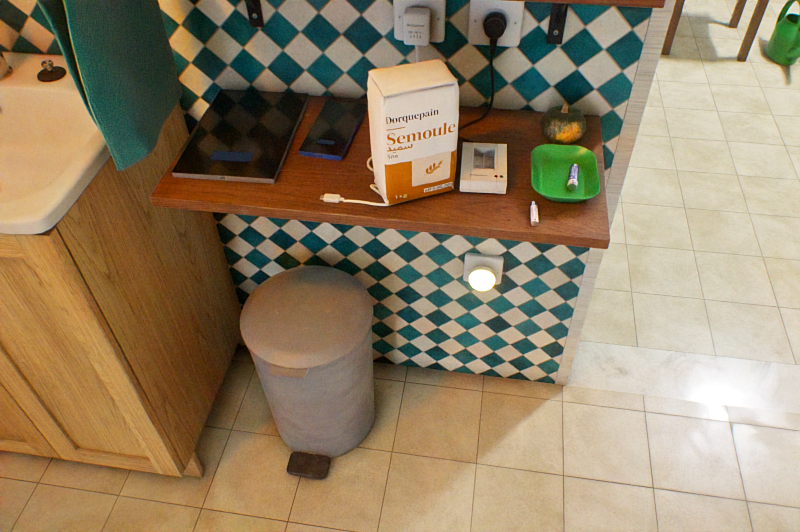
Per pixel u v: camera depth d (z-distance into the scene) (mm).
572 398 1661
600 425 1606
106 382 1181
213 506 1484
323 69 1147
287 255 1506
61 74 1148
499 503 1476
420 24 1011
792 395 1654
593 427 1603
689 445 1565
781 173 2268
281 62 1151
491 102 1105
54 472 1550
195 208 999
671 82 2691
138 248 1148
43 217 898
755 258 1988
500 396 1669
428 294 1524
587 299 1451
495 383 1697
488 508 1468
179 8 1108
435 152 918
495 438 1588
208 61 1173
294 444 1536
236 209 987
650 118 2515
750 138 2412
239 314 1667
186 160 1043
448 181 967
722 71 2742
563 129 1031
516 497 1484
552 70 1080
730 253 2005
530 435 1591
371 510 1470
